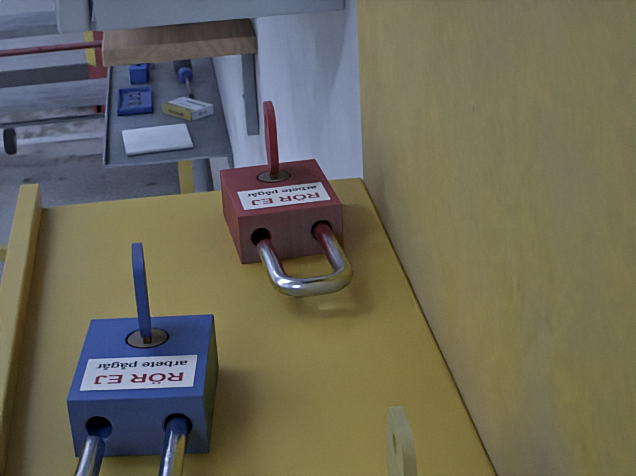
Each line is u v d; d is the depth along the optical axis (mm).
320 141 815
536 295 279
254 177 478
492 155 306
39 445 352
